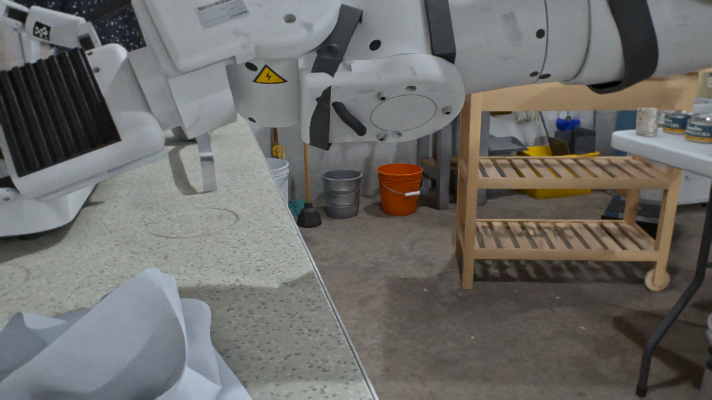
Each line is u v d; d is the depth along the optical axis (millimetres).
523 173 2287
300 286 385
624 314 2121
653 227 2706
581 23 351
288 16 320
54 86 333
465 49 351
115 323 194
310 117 356
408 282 2413
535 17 350
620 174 2246
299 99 359
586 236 2426
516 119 3683
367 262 2620
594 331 2011
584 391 1690
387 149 3587
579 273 2467
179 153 787
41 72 334
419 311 2171
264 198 578
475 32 350
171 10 312
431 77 333
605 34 348
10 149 314
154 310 195
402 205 3199
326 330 329
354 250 2760
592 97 2067
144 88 329
